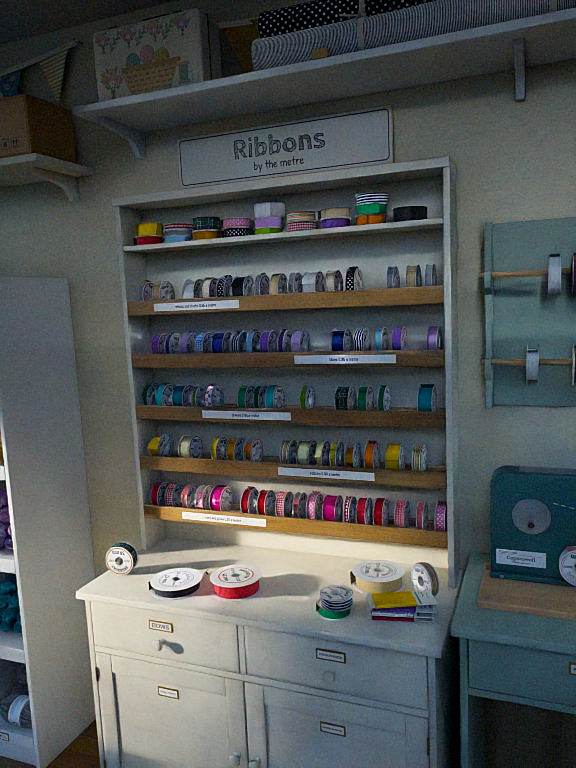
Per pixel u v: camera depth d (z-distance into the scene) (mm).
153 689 1832
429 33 1491
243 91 1717
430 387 1798
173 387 2124
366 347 1816
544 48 1515
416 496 1897
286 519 1932
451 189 1648
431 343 1718
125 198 1970
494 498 1627
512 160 1681
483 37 1431
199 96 1741
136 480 2288
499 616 1486
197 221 1929
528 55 1555
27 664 2112
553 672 1395
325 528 1888
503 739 1906
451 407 1699
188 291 1978
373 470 1806
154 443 2106
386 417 1769
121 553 1942
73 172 2118
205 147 1987
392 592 1652
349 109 1820
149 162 2084
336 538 2014
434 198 1756
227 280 1943
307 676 1628
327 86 1708
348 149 1823
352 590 1654
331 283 1798
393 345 1757
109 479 2333
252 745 1723
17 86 2199
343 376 1928
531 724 1868
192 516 2058
